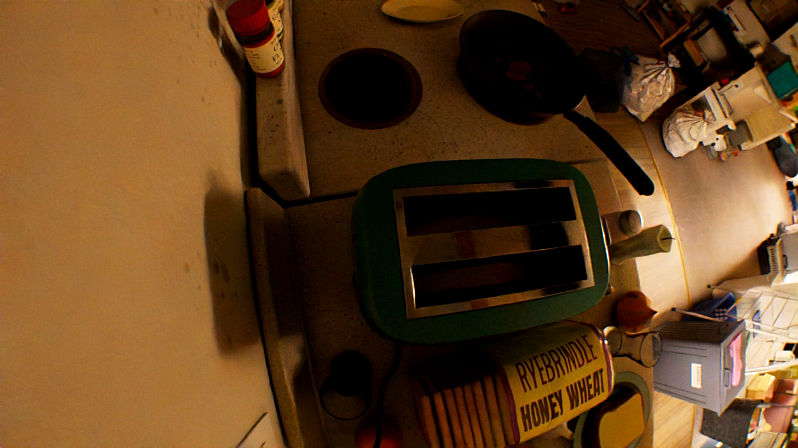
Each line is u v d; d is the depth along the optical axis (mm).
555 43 464
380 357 373
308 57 458
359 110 429
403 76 450
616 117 1651
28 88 51
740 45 1129
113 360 90
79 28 73
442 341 202
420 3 500
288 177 318
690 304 1427
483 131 457
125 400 89
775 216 1834
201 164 211
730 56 1374
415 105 451
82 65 81
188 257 175
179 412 124
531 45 492
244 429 187
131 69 121
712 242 1560
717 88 1385
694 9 1530
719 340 839
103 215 102
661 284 1433
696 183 1649
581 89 434
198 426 135
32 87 53
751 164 1896
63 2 55
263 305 279
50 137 68
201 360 162
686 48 1714
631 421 344
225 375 187
